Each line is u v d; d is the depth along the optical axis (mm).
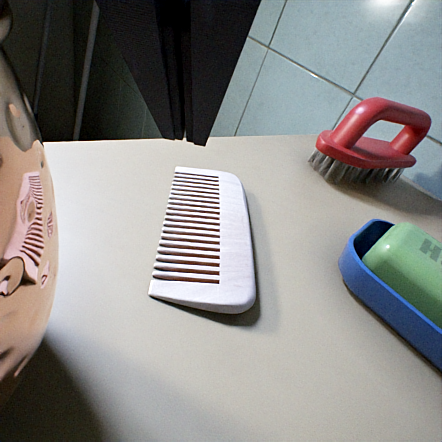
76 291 115
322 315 150
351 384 126
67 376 93
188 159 226
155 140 231
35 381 89
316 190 263
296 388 116
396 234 168
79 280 119
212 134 698
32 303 51
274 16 504
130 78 944
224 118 655
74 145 188
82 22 1136
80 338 103
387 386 131
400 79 385
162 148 225
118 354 103
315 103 483
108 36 995
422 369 146
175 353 110
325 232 213
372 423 116
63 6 1146
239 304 127
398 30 375
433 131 371
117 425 88
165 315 120
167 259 141
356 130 261
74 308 110
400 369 141
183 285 129
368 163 271
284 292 154
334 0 425
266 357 122
